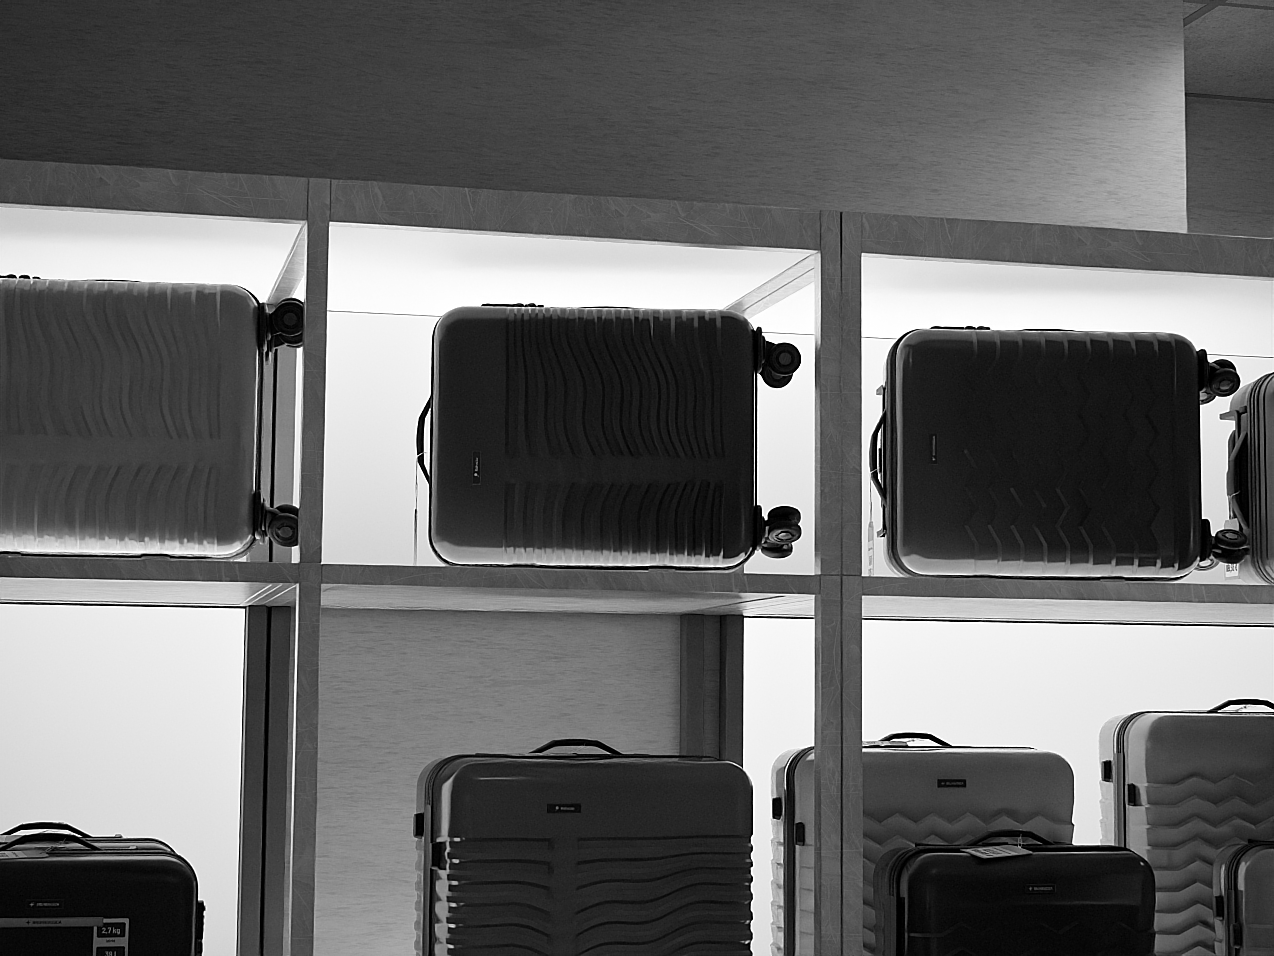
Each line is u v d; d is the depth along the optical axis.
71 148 3.735
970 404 3.404
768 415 3.956
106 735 3.639
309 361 3.072
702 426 3.248
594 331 3.256
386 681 3.754
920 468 3.389
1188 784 3.697
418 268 3.425
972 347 3.417
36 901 2.957
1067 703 4.037
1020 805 3.628
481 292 3.616
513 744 3.794
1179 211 4.207
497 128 3.911
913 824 3.580
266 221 3.097
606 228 3.191
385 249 3.286
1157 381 3.422
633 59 3.982
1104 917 3.316
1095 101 4.187
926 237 3.305
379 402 3.796
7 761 3.599
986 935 3.268
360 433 3.783
